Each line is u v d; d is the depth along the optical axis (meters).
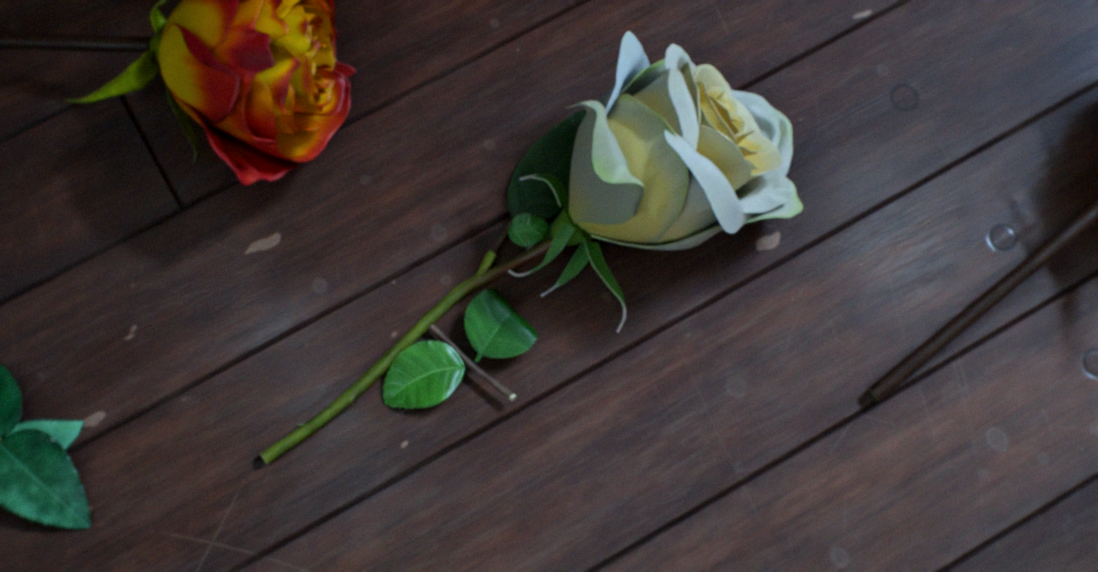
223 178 0.617
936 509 0.577
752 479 0.581
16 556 0.569
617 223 0.566
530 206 0.610
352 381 0.591
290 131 0.575
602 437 0.585
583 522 0.575
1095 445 0.586
